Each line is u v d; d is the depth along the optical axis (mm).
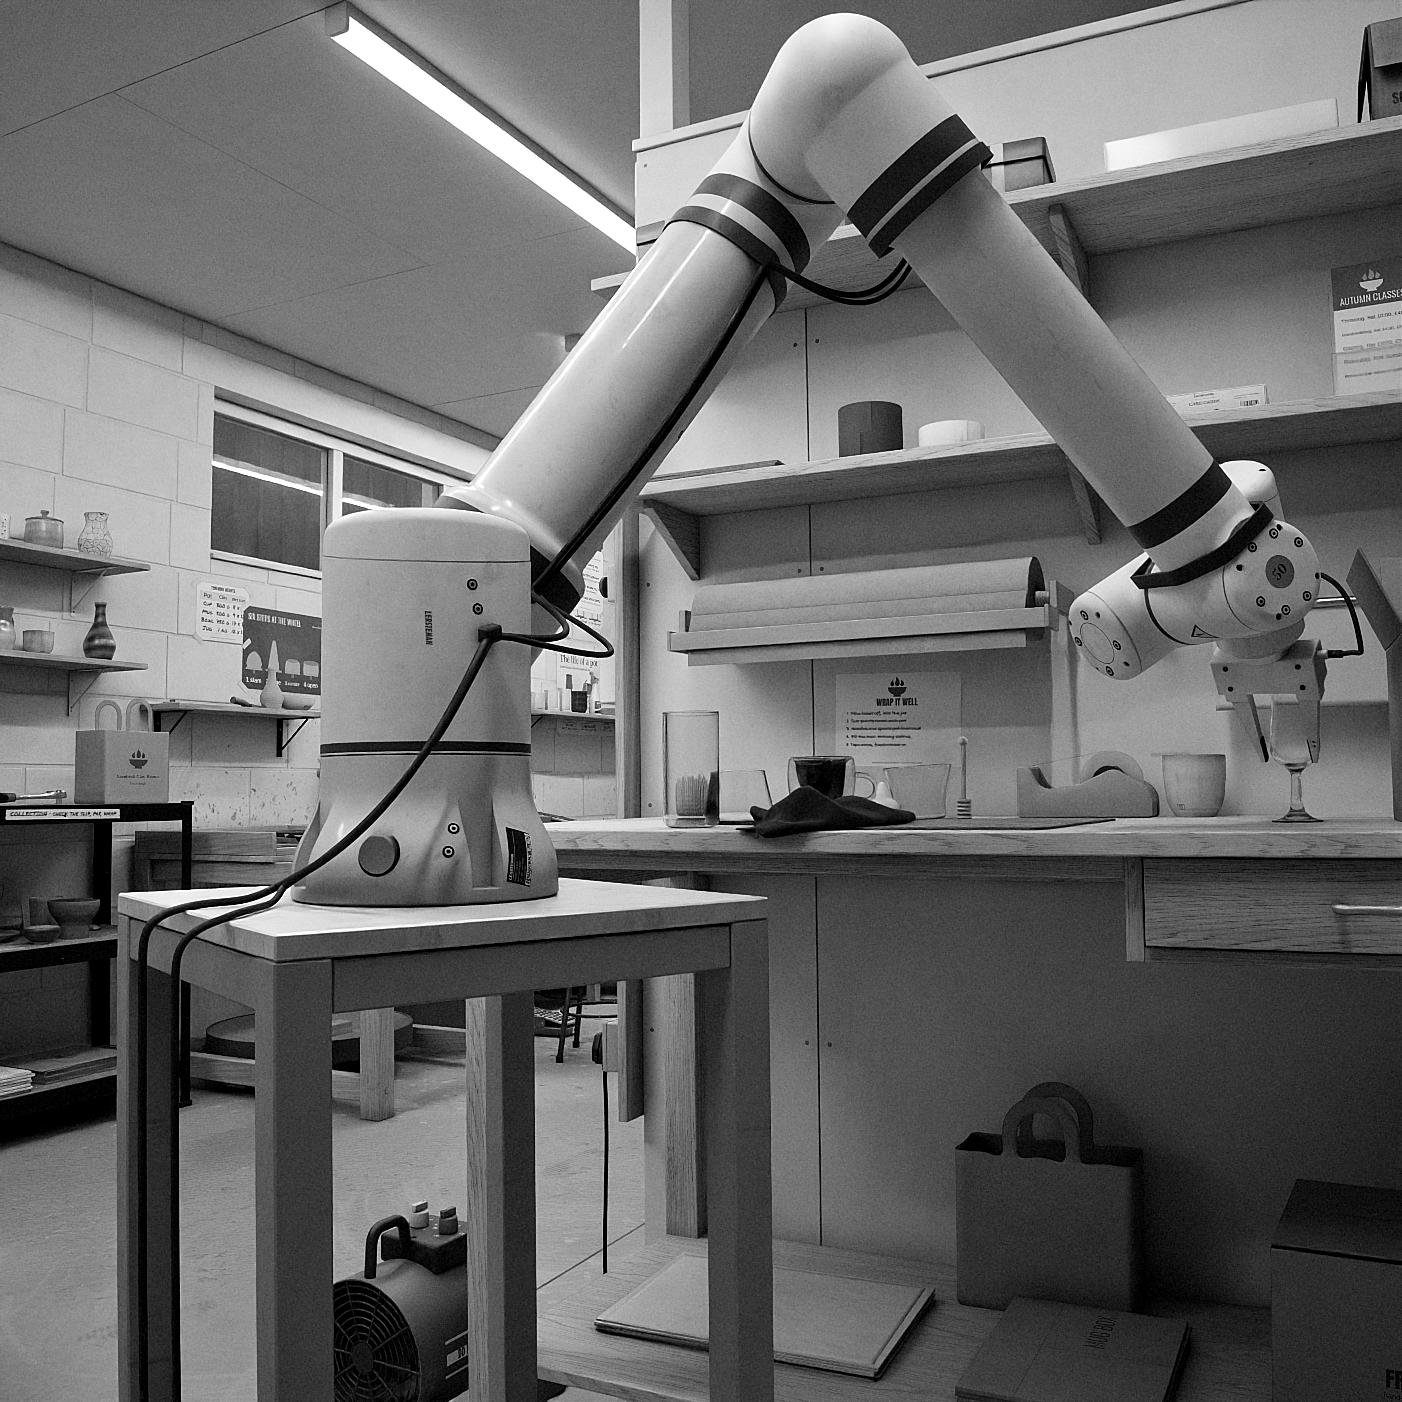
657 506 2119
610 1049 2237
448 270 4094
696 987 2135
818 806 1449
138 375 4227
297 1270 713
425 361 4968
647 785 2272
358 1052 3982
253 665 4636
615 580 2262
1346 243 1811
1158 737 1891
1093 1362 1542
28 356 3859
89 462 4045
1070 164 1998
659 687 2273
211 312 4407
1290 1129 1777
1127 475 1137
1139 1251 1758
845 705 2113
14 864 3754
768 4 2696
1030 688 1981
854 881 2090
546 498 1130
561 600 1147
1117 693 1922
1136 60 1960
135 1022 986
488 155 3342
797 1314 1744
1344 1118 1747
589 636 6722
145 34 2749
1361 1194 1554
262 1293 721
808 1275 1886
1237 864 1261
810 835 1433
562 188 3402
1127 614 1265
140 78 2924
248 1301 2304
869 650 1919
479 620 932
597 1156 3244
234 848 3903
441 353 4880
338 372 5079
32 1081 3443
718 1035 925
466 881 891
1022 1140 1885
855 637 1925
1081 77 1998
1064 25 2772
